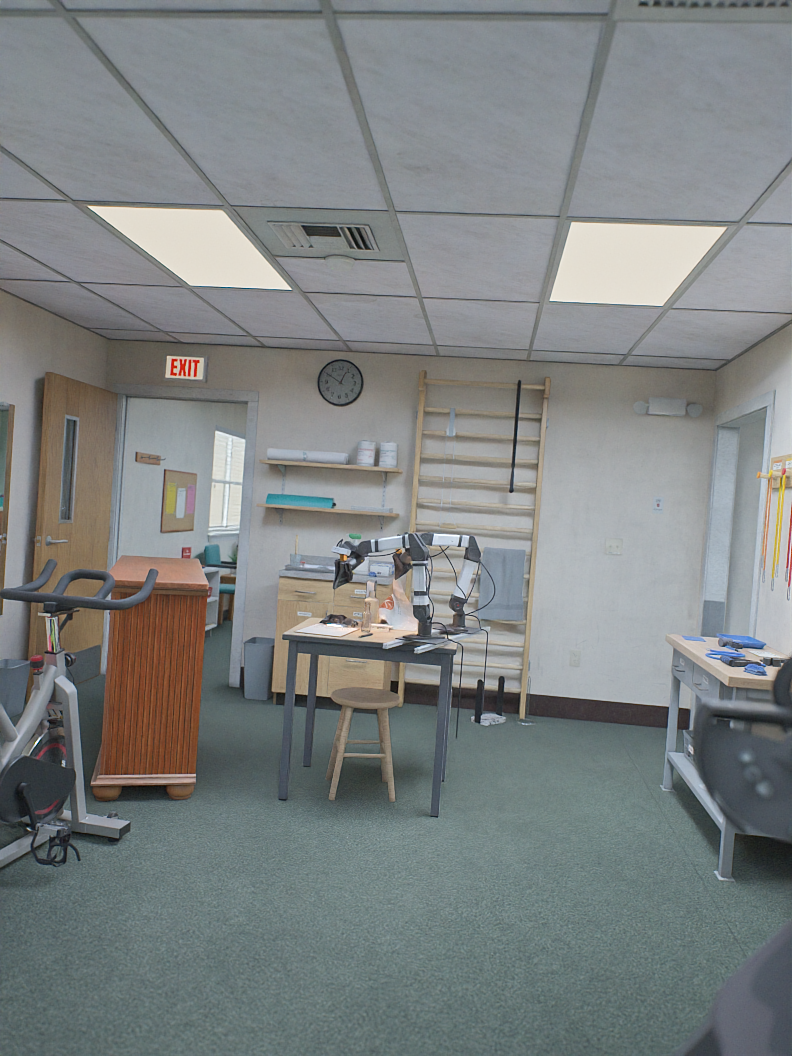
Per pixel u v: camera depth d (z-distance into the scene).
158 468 7.232
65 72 2.215
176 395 6.074
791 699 1.376
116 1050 2.055
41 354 5.259
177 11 1.890
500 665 5.761
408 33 1.919
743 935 2.870
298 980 2.411
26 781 2.913
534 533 5.691
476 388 5.851
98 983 2.327
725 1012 1.187
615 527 5.764
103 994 2.278
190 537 8.135
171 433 7.464
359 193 2.923
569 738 5.299
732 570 5.684
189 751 3.773
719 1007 1.206
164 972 2.403
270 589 6.037
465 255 3.538
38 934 2.557
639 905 3.041
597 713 5.793
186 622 3.746
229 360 6.041
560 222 3.052
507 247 3.395
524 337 5.079
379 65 2.066
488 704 5.874
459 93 2.176
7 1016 2.156
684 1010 2.399
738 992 1.200
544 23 1.844
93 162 2.813
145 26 1.968
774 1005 1.119
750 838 3.787
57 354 5.449
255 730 4.971
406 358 5.901
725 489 5.506
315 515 5.991
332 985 2.398
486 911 2.911
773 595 4.233
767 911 3.066
